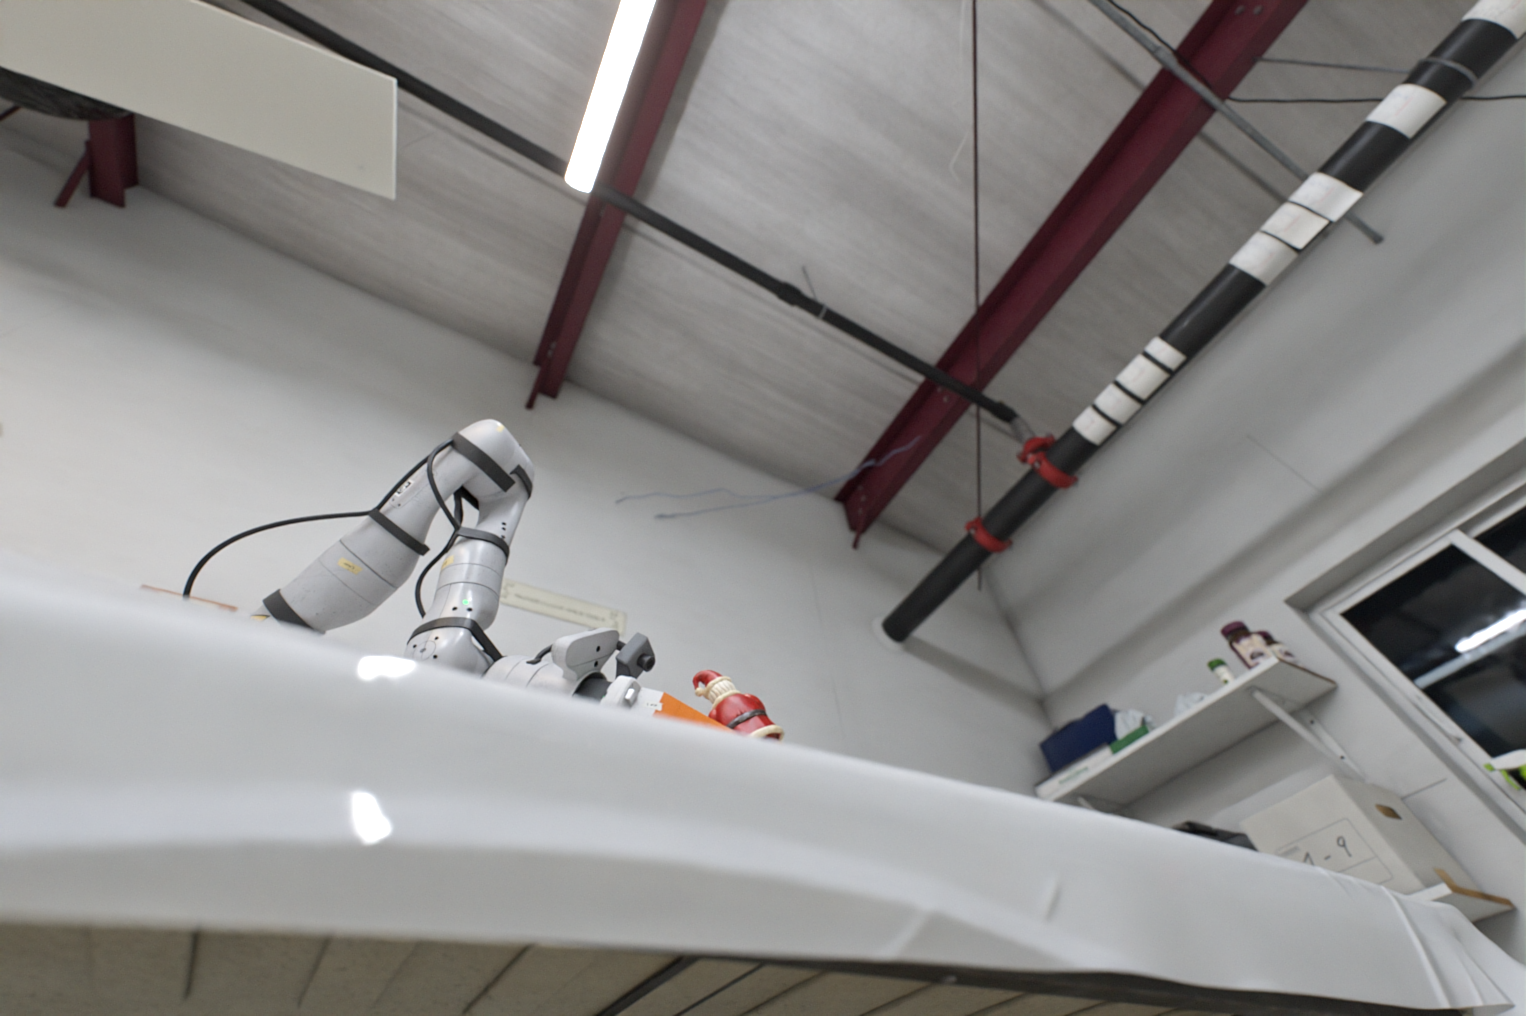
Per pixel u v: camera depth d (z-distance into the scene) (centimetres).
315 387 192.9
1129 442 276.6
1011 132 210.1
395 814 17.3
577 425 246.5
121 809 14.6
